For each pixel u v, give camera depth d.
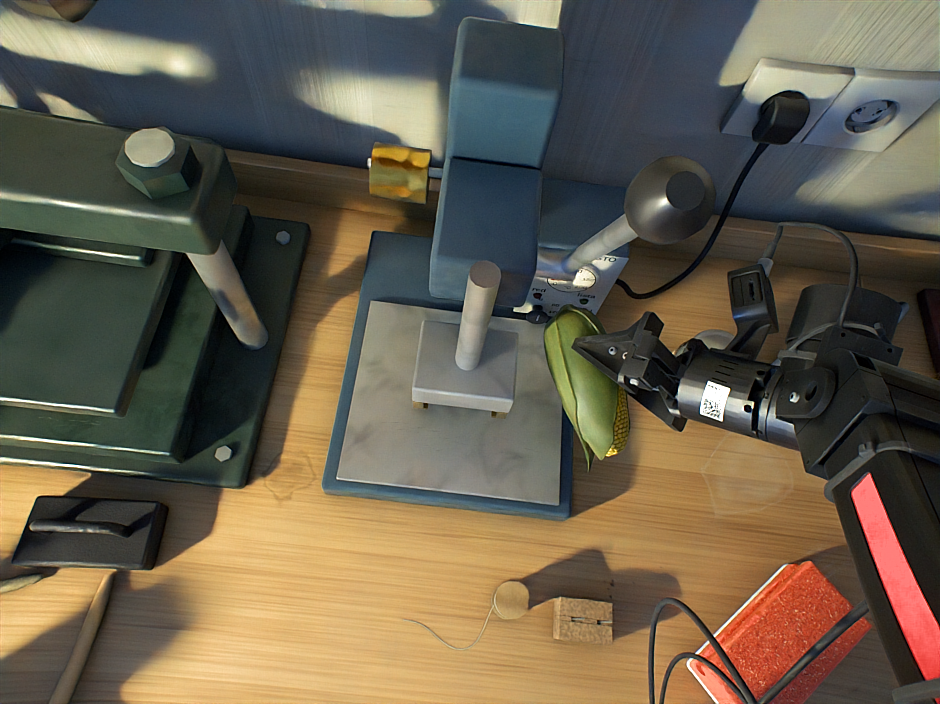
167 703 0.547
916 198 0.708
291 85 0.648
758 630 0.565
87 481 0.618
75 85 0.683
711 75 0.585
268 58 0.620
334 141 0.715
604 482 0.657
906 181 0.685
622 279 0.766
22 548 0.562
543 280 0.629
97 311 0.518
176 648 0.564
